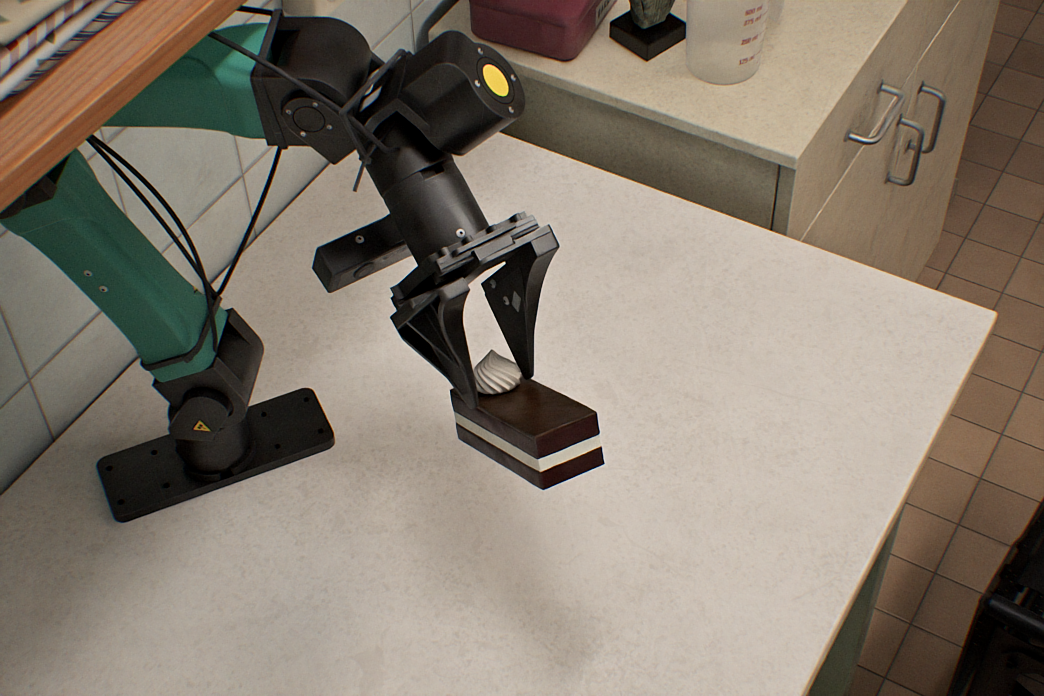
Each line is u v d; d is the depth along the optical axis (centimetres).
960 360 140.9
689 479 132.7
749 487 131.9
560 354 142.7
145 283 117.1
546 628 123.2
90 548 129.6
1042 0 319.6
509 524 130.0
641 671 120.4
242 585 126.7
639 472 133.3
